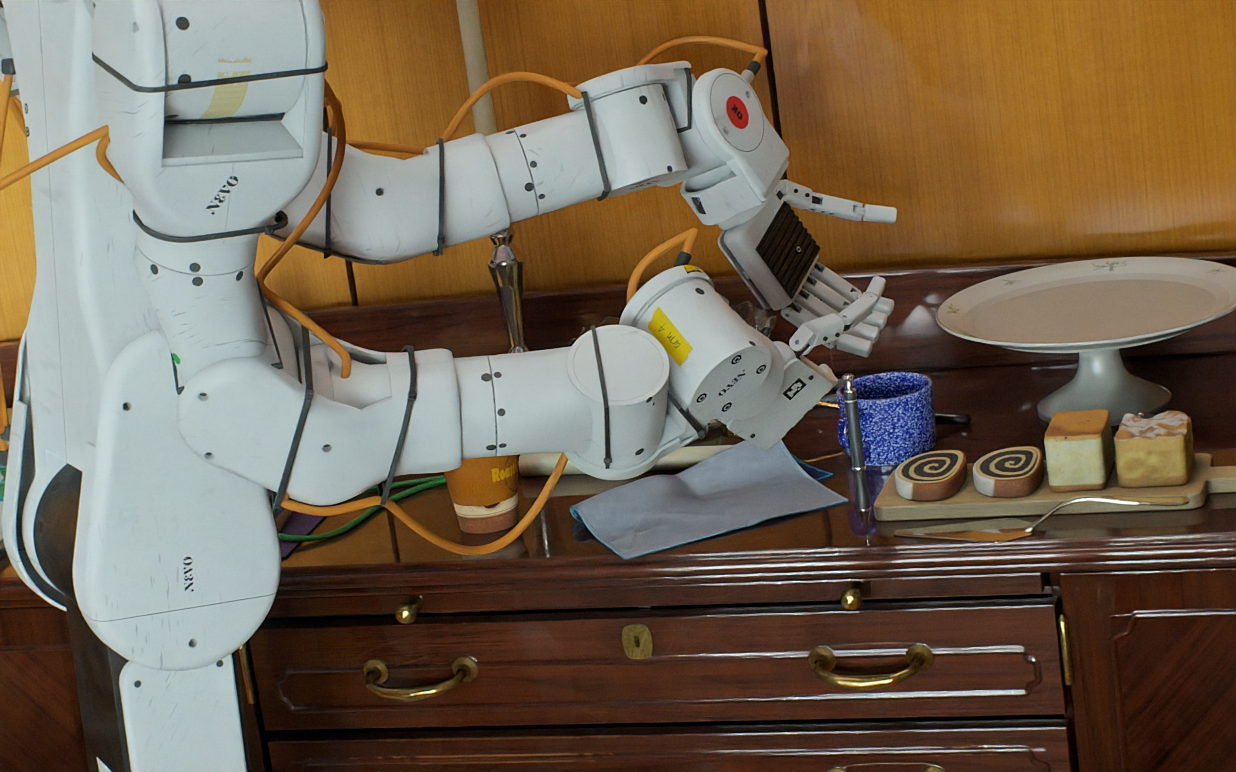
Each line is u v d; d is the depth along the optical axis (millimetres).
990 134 3074
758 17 3103
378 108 3241
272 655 2839
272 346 2286
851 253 3149
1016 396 2989
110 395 2321
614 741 2771
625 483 2892
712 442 2979
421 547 2792
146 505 2346
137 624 2360
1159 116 3024
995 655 2647
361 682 2822
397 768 2838
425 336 3253
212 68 2139
